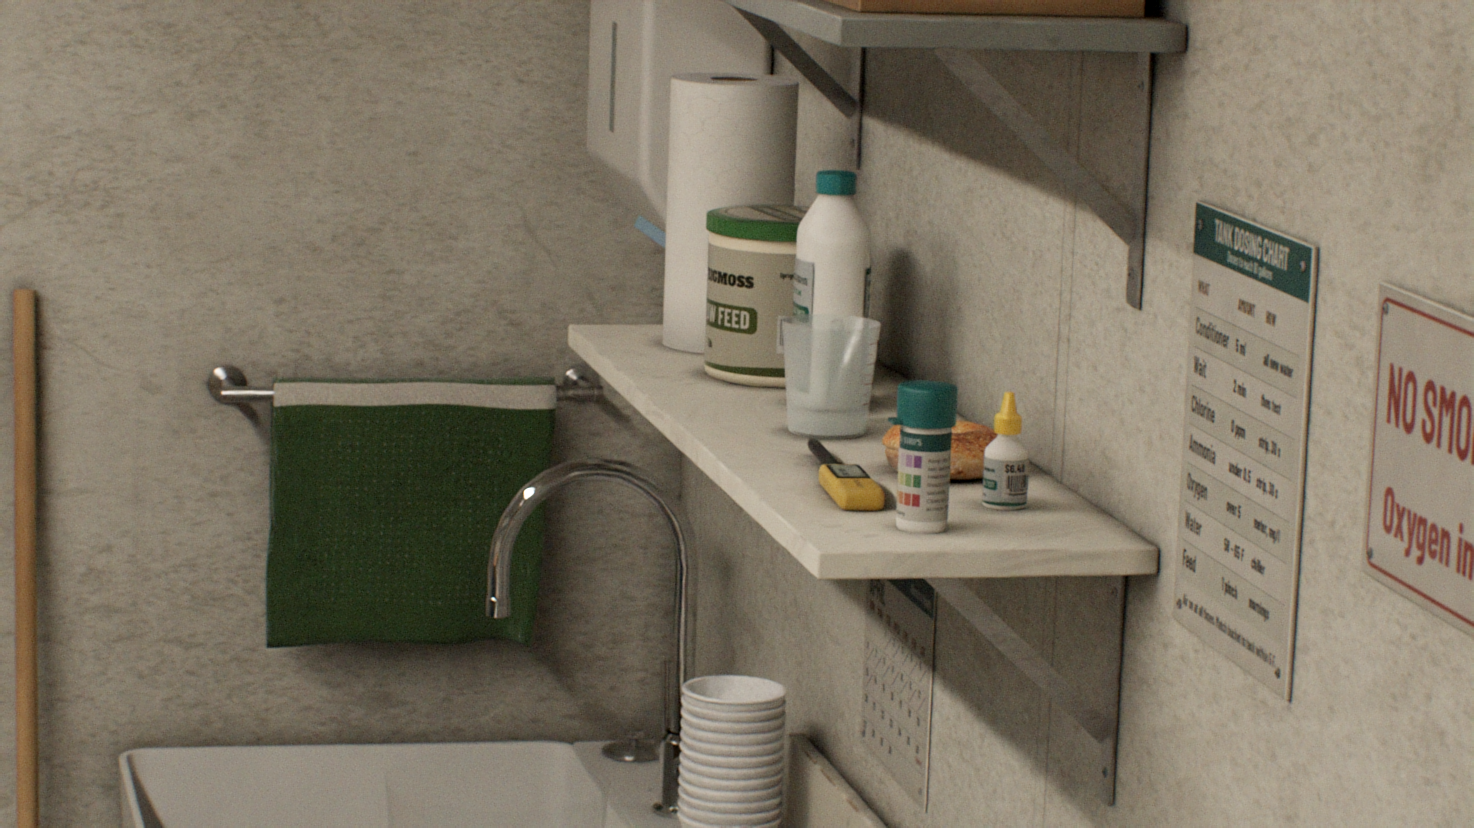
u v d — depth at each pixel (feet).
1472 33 6.965
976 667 10.088
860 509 8.927
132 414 13.229
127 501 13.277
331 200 13.252
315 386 13.107
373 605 13.240
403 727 13.626
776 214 10.588
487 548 13.313
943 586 8.833
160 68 13.048
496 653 13.653
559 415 13.555
